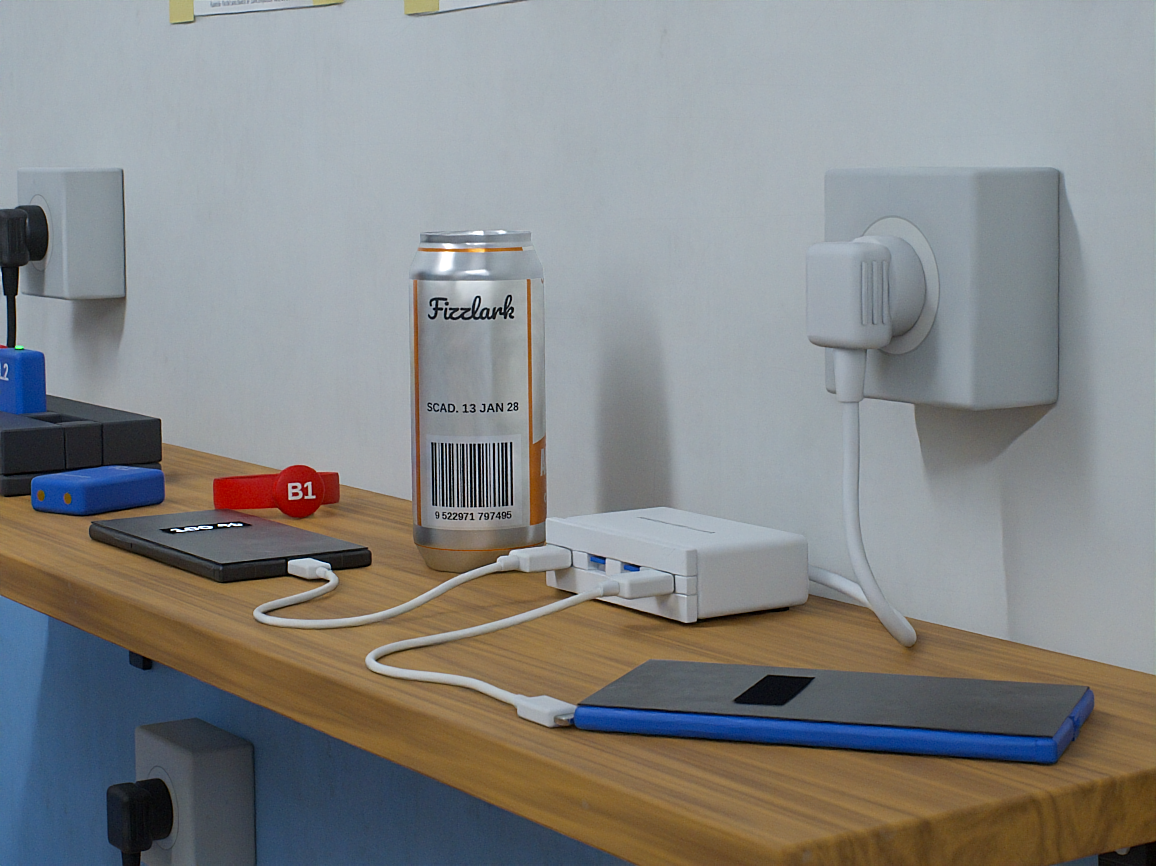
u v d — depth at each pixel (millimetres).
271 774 1424
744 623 921
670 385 1063
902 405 934
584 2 1105
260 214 1399
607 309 1102
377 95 1274
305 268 1354
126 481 1231
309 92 1340
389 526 1170
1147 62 819
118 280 1566
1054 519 867
